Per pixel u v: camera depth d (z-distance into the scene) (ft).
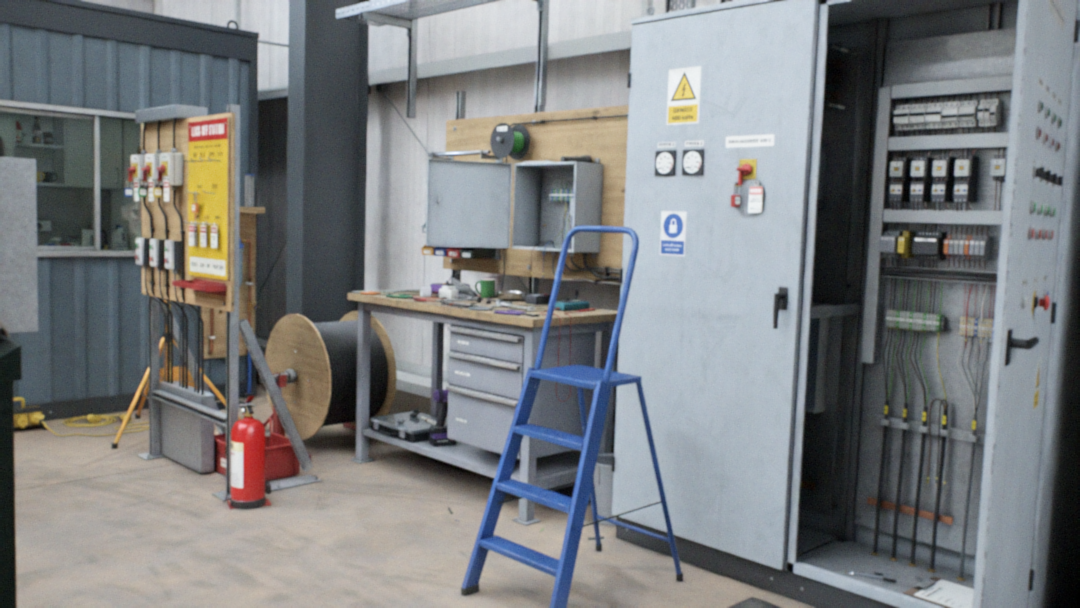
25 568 10.929
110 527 12.421
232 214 13.424
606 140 14.355
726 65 11.008
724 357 11.184
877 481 11.322
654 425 11.994
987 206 10.286
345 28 19.029
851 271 11.679
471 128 16.627
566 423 13.789
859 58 11.293
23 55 17.639
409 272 19.520
